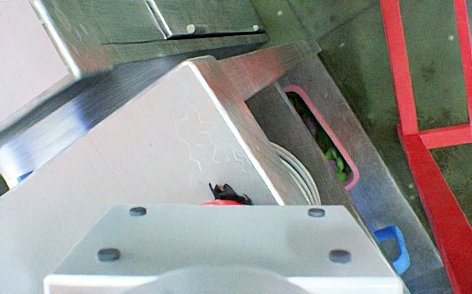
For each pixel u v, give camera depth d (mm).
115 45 321
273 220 150
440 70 883
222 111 239
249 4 807
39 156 600
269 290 82
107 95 418
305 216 154
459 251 384
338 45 923
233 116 244
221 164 246
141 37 364
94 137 263
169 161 254
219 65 270
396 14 757
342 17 908
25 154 500
